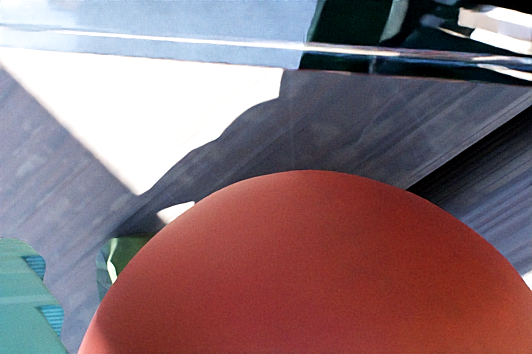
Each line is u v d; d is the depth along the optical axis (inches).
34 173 5.84
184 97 5.28
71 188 5.85
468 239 3.88
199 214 4.13
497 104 4.92
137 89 5.31
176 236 4.05
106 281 5.98
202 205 4.25
